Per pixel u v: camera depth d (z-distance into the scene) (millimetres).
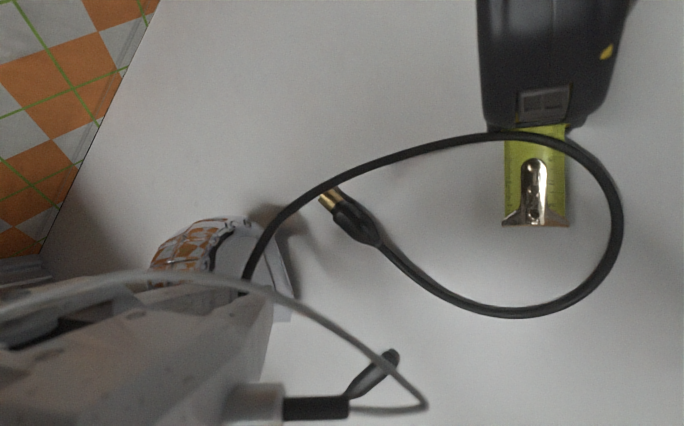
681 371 147
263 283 193
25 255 319
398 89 186
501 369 175
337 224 193
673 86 142
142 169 266
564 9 92
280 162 218
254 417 76
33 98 236
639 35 145
